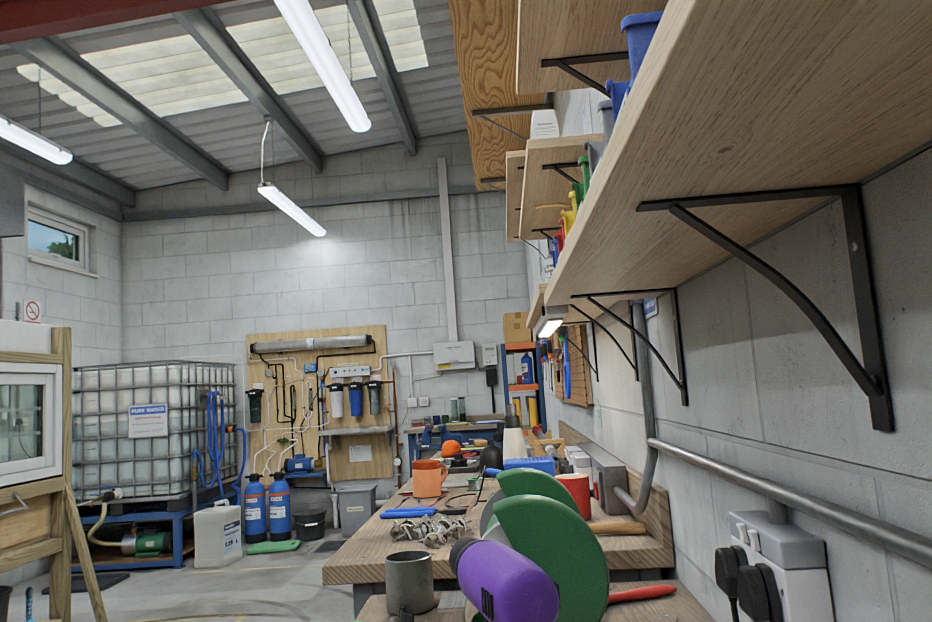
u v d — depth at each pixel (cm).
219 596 429.6
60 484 347.5
